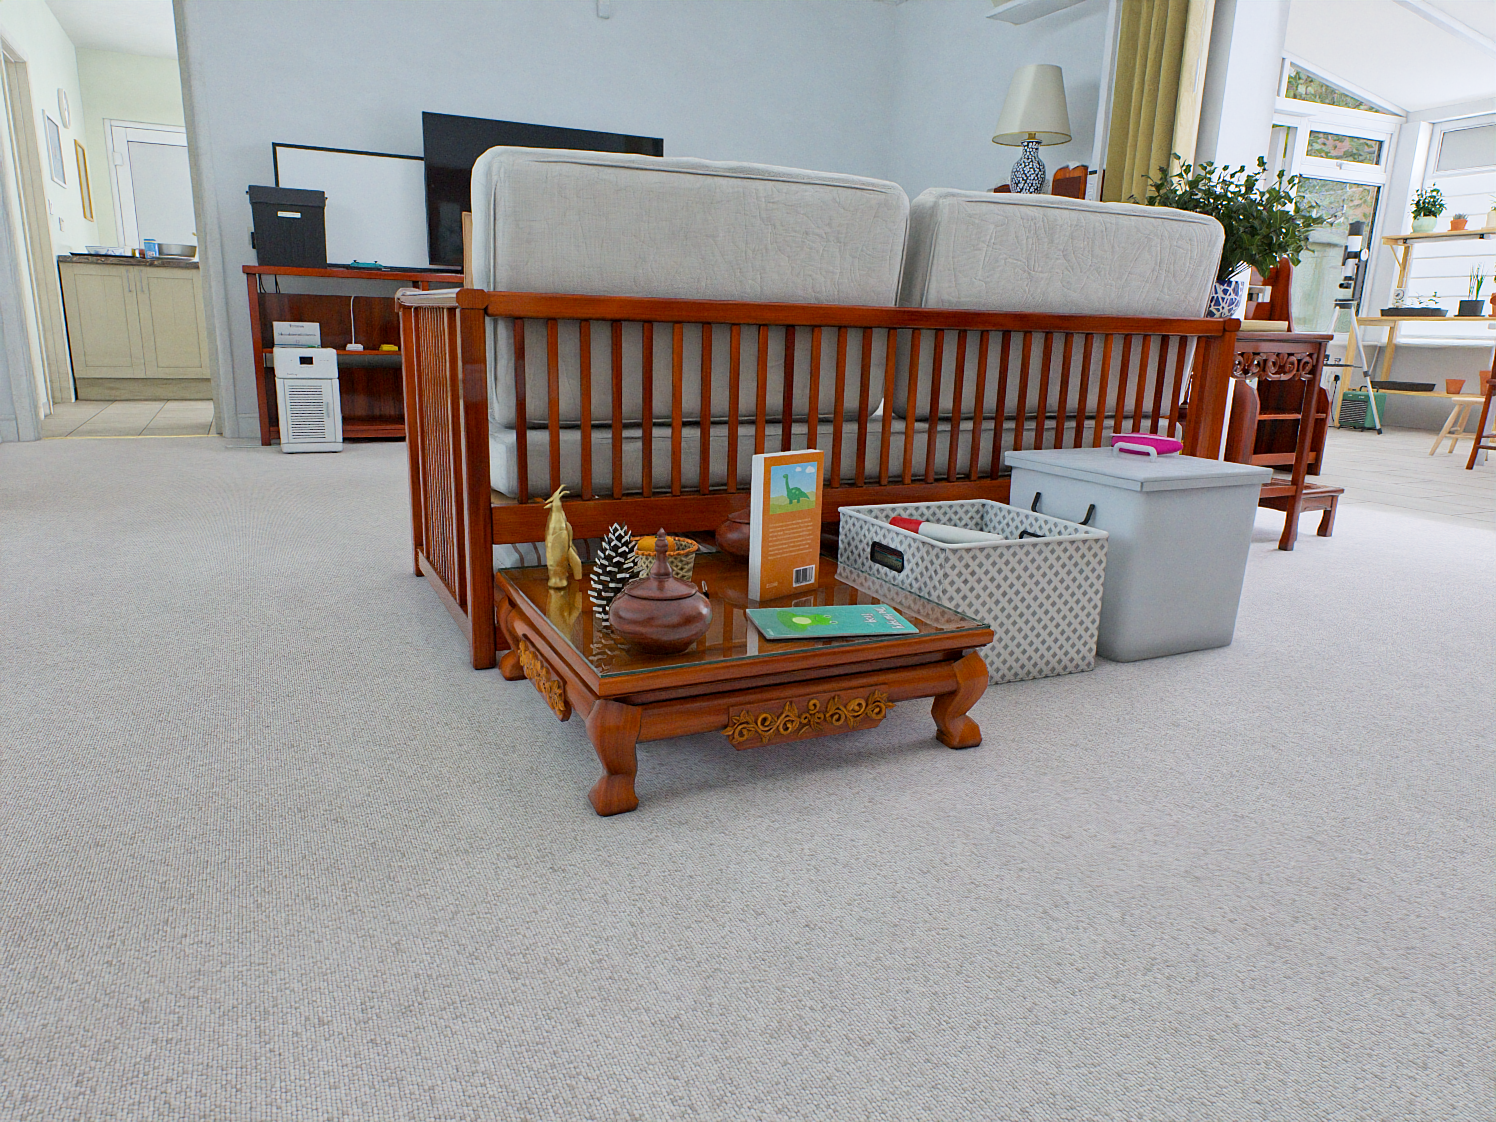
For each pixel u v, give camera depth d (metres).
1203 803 1.393
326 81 4.843
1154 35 4.064
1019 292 2.197
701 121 5.663
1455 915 1.142
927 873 1.193
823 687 1.422
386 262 4.987
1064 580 1.842
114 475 3.801
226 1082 0.844
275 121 4.791
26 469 3.876
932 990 0.984
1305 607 2.421
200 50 4.593
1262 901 1.157
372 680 1.767
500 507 1.784
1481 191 7.068
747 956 1.028
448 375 1.858
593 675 1.280
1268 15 4.089
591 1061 0.877
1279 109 6.736
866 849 1.243
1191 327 2.400
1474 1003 0.993
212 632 2.004
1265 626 2.253
